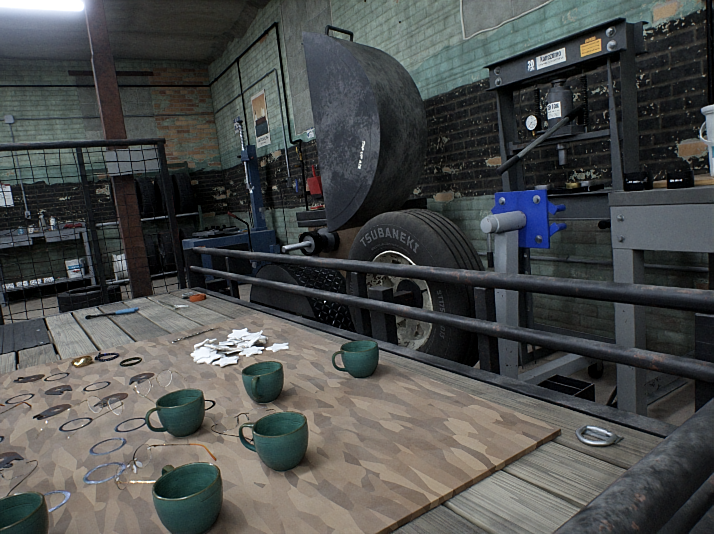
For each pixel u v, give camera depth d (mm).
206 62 7719
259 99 6242
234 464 935
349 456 920
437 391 1164
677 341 2325
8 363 1864
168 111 7665
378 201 2619
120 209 3073
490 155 3139
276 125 5944
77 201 7115
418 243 1515
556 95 2016
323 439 995
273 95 5873
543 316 2990
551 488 780
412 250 1545
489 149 3138
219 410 1193
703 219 1419
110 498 862
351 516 747
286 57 5396
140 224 3139
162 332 2093
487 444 907
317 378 1334
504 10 2852
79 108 7043
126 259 3008
